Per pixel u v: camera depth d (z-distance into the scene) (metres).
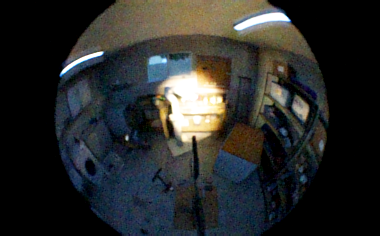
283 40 0.381
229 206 0.938
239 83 2.154
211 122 2.625
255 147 1.145
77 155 0.453
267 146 1.385
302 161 0.373
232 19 0.583
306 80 0.387
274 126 1.206
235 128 1.540
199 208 0.563
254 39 1.076
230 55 1.864
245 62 1.919
